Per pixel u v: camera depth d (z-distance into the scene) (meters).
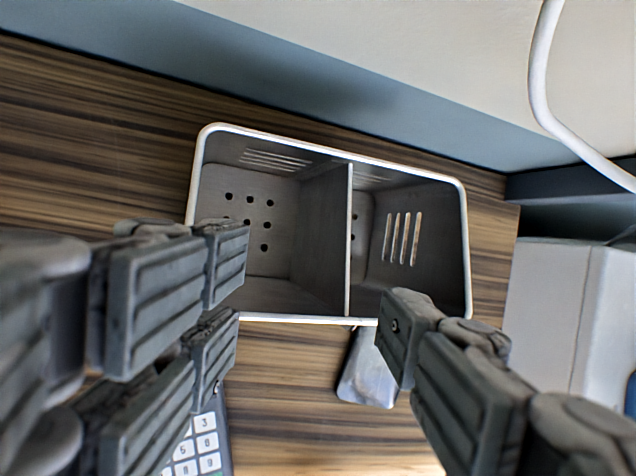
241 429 0.301
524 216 0.697
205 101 0.279
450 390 0.054
